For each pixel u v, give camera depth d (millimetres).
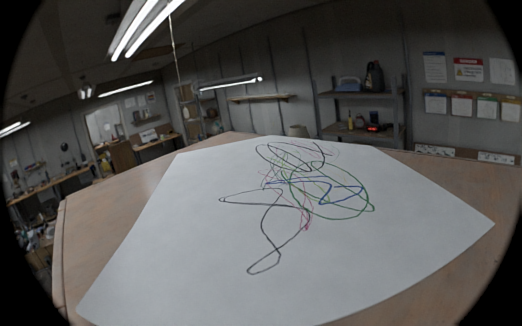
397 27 1705
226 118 4077
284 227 209
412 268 124
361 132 2021
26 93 1975
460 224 142
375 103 2152
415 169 255
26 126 3201
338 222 199
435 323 76
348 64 2220
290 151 400
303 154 377
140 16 671
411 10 1535
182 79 4846
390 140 1774
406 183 231
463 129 1538
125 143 2281
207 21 2265
